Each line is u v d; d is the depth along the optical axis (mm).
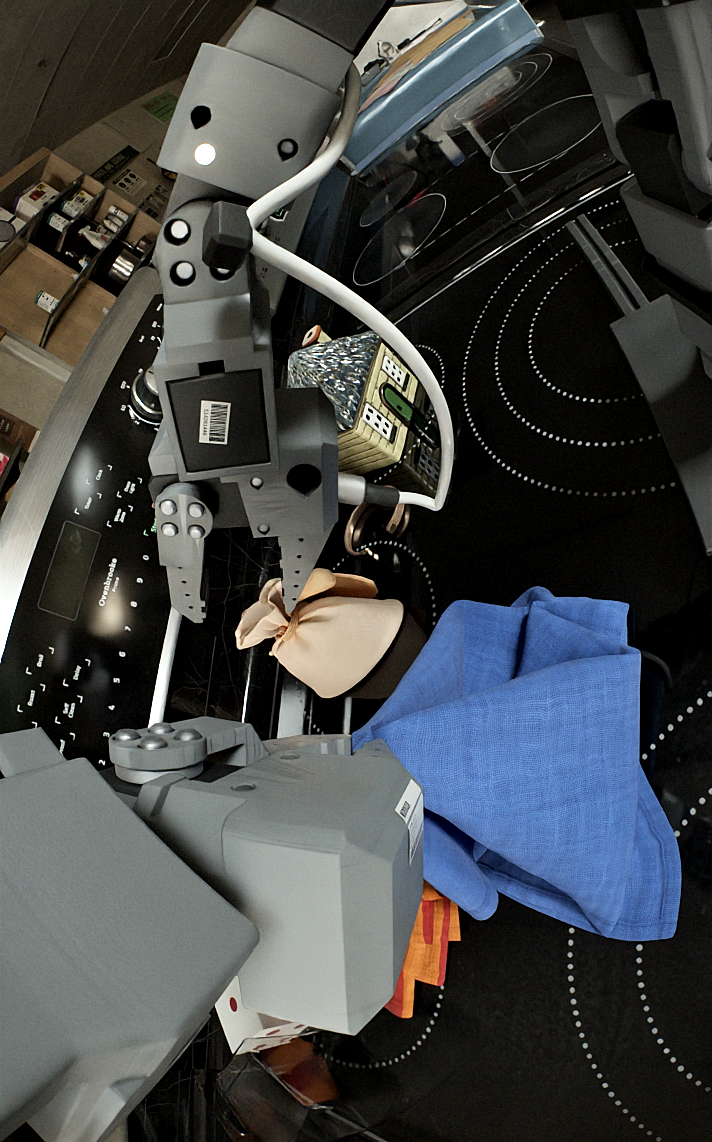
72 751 284
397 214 633
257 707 419
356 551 397
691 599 194
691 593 195
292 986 55
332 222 804
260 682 429
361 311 102
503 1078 157
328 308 660
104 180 3178
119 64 2566
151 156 3693
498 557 290
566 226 313
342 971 54
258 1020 220
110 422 378
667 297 220
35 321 2439
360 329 557
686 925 140
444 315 431
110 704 313
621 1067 125
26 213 2262
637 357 227
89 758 290
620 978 149
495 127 528
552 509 272
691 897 145
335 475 160
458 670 213
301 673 325
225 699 414
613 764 165
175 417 114
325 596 338
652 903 155
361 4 55
